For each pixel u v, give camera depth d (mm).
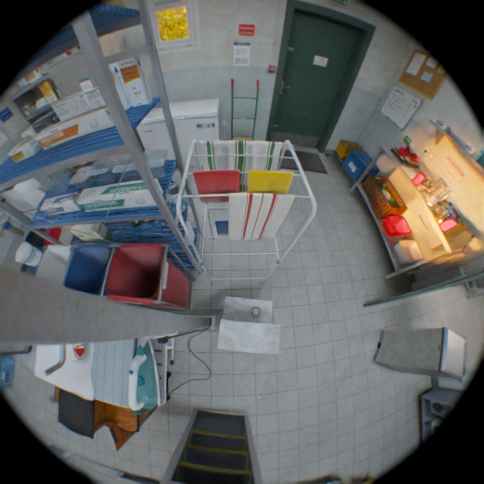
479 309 1249
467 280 496
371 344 1278
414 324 1318
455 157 864
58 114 458
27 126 1279
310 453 833
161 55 1327
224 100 1966
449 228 823
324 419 985
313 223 1946
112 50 946
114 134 419
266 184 676
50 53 264
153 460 787
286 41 1216
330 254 1753
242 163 865
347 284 1587
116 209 743
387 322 1366
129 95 475
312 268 1676
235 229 777
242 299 1293
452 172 934
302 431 949
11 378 852
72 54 720
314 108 2109
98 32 275
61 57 698
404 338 1000
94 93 445
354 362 1213
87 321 156
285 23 1030
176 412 1038
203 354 1295
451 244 818
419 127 1188
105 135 417
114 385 496
